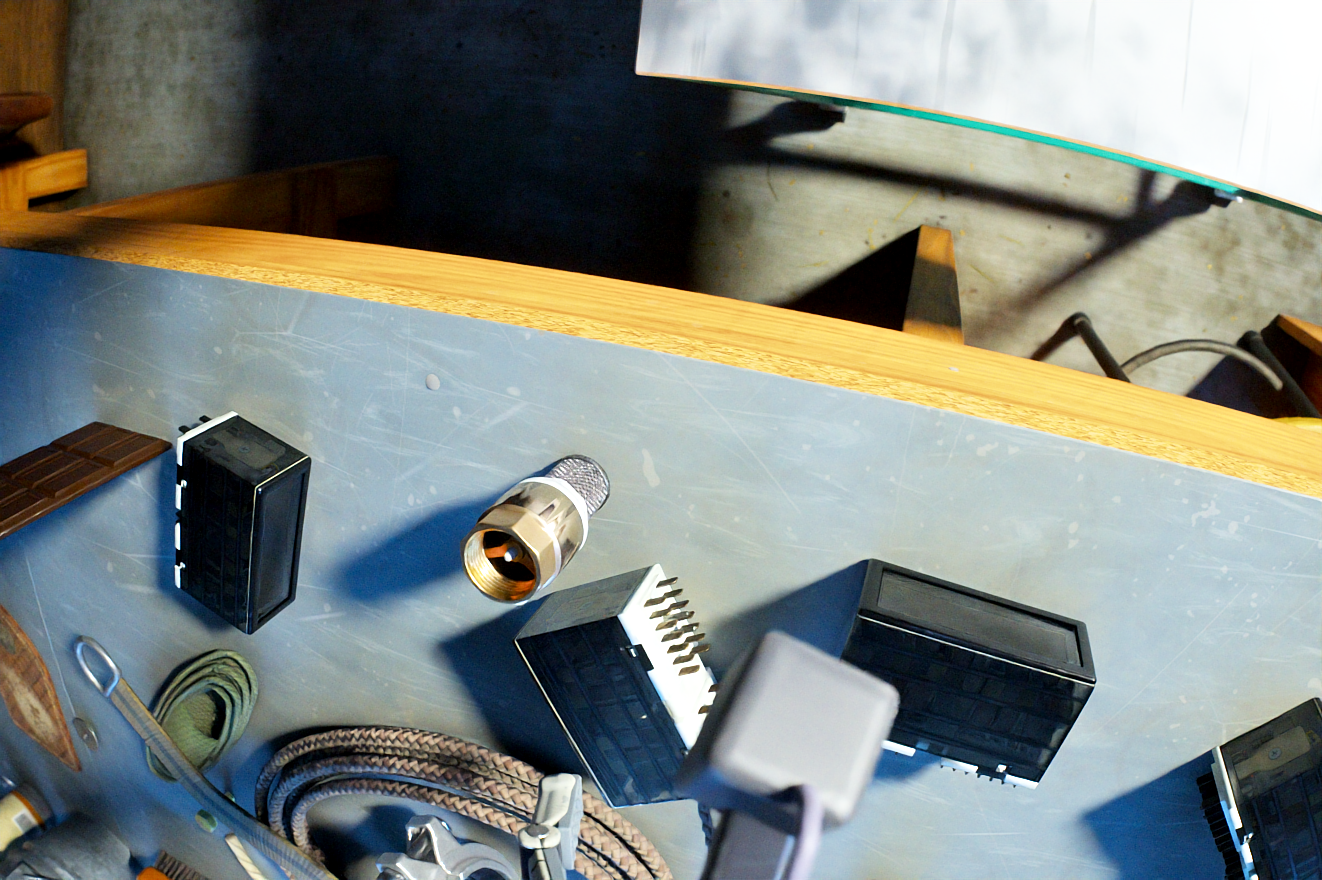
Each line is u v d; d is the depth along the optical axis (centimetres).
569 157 128.6
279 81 139.6
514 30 123.8
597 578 36.7
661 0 39.3
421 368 35.9
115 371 42.9
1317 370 97.8
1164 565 28.6
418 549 39.4
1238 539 27.2
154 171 156.0
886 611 28.9
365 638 42.8
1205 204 100.6
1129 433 29.6
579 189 130.0
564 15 120.7
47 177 152.0
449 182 136.3
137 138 154.8
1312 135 30.8
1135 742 31.3
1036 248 111.5
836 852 38.1
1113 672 30.6
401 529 39.3
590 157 127.6
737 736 11.4
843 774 11.3
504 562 31.2
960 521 30.7
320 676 45.3
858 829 37.2
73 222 61.7
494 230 136.8
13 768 73.8
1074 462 28.6
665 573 35.5
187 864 62.9
